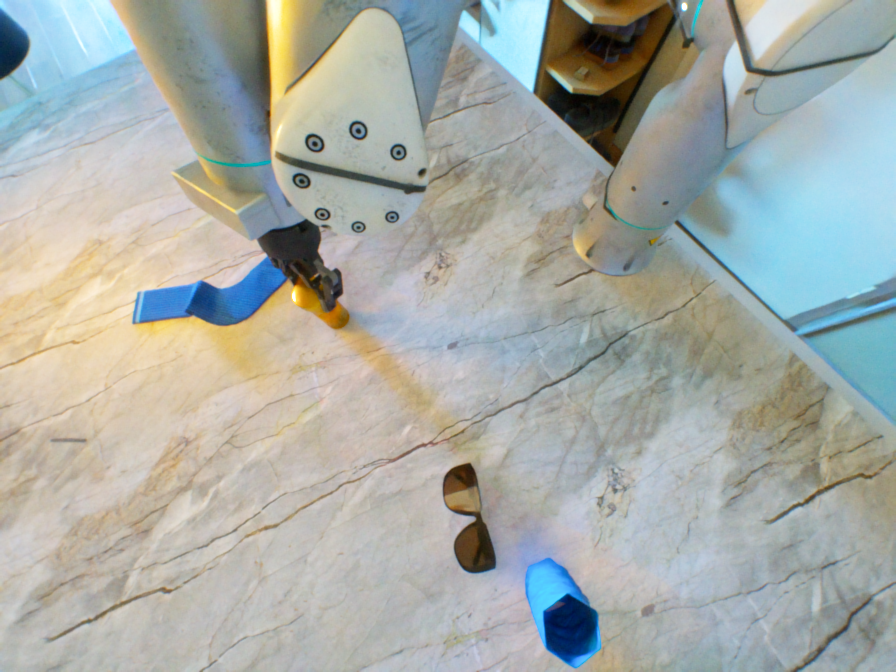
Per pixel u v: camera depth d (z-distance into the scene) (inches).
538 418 21.79
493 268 25.05
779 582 18.73
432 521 20.29
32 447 22.53
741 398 21.66
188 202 27.92
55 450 22.41
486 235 25.90
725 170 50.72
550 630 16.46
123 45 82.98
